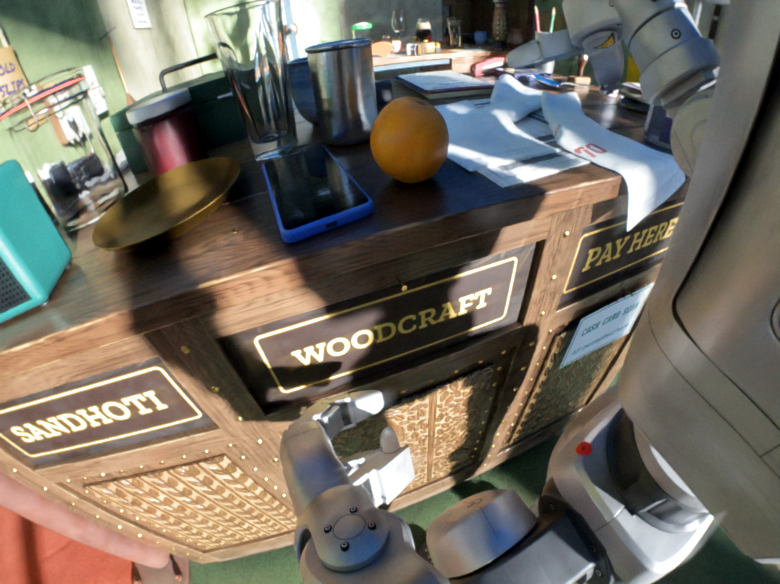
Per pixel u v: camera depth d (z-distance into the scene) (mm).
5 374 171
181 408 305
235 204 283
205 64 2123
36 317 189
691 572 551
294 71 379
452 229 246
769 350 50
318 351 321
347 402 277
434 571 100
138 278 213
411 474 225
